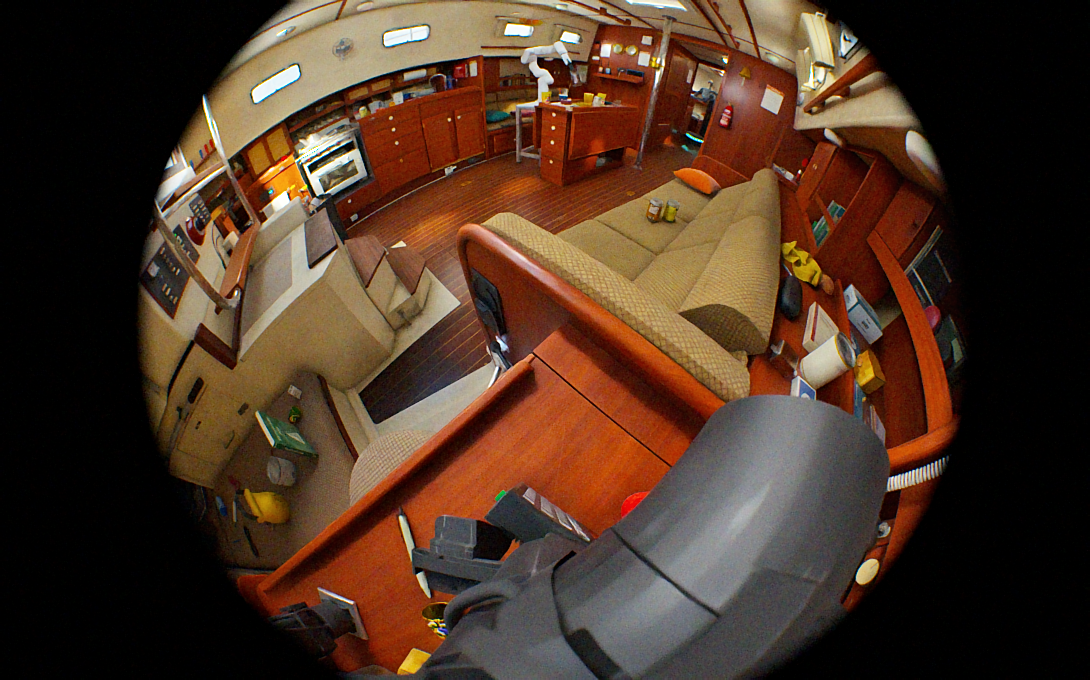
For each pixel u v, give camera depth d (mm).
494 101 2322
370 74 976
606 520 252
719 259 495
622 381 364
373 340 960
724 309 360
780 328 390
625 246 1002
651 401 347
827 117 341
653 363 314
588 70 2410
